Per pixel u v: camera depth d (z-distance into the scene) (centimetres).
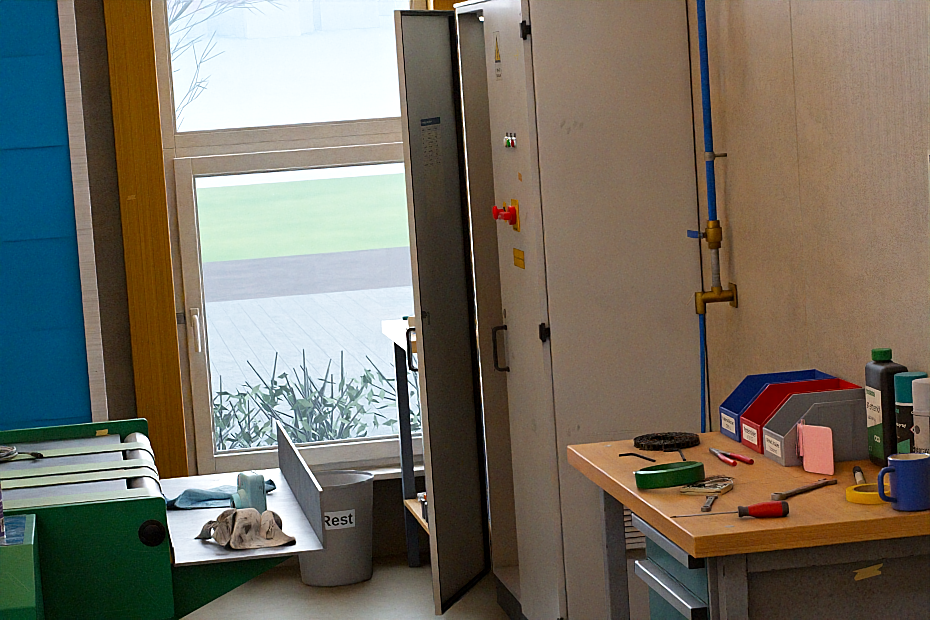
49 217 748.3
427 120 707.6
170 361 807.5
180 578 526.5
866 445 485.4
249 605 776.0
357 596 778.7
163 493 612.0
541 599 661.0
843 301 517.1
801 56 532.3
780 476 472.8
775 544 422.6
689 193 630.4
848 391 499.1
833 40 509.1
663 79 626.4
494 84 667.4
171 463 810.7
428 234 704.5
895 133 475.4
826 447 470.1
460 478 728.2
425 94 706.7
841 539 424.6
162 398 808.2
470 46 736.0
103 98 809.5
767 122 562.7
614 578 524.3
